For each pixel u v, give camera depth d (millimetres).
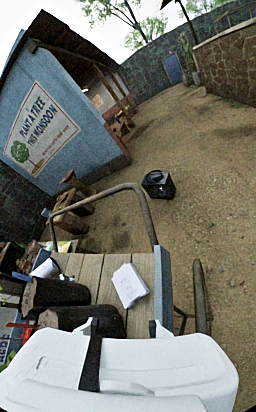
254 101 1162
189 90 3339
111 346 77
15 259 2168
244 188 853
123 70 5180
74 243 1029
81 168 2512
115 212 1709
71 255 524
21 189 2802
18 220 2534
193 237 910
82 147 2096
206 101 2182
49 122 1726
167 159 1748
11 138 1958
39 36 861
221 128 1436
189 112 2299
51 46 1078
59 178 2834
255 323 352
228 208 861
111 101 6566
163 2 1083
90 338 84
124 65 4973
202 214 977
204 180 1161
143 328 207
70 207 549
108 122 7661
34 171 2703
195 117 2030
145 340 85
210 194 1035
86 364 51
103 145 2036
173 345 74
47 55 1007
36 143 2058
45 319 156
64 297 261
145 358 63
